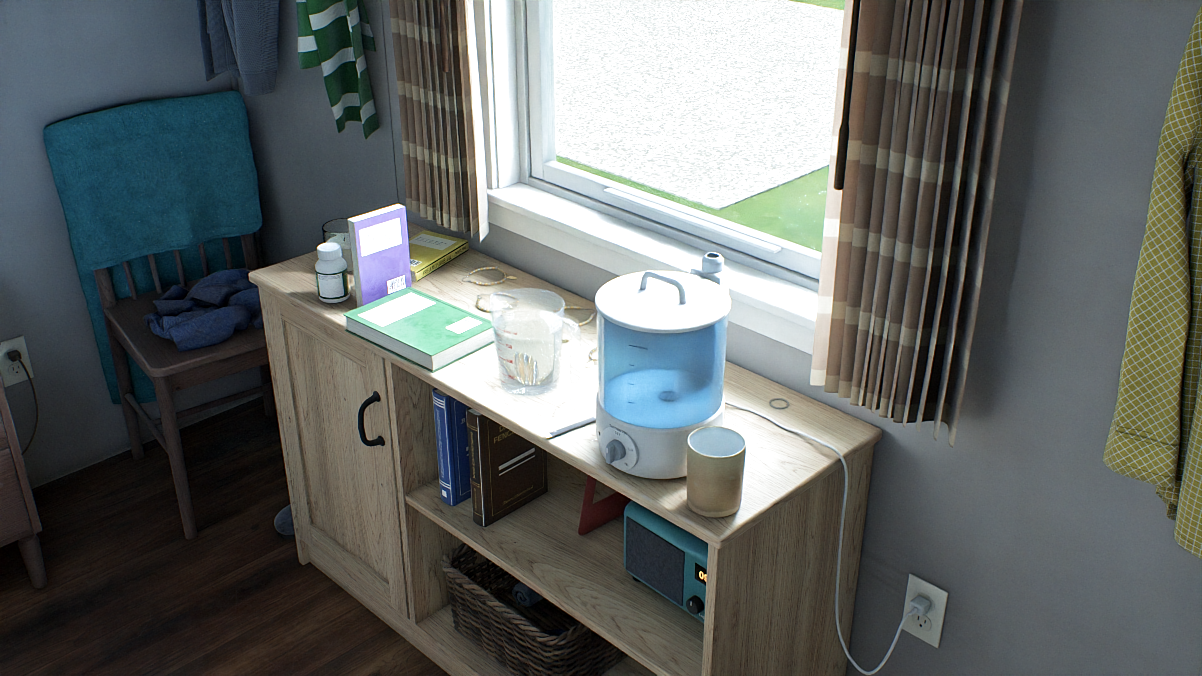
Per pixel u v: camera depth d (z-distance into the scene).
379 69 2.508
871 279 1.659
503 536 2.122
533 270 2.359
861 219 1.635
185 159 2.819
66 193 2.739
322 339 2.250
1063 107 1.476
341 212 2.817
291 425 2.477
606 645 2.224
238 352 2.650
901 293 1.630
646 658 1.848
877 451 1.877
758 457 1.769
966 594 1.845
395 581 2.371
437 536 2.341
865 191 1.615
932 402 1.698
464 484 2.203
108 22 2.703
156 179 2.795
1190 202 1.325
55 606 2.559
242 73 2.657
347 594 2.593
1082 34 1.429
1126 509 1.599
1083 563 1.675
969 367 1.702
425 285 2.304
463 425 2.149
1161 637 1.625
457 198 2.306
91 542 2.757
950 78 1.467
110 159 2.716
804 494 1.750
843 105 1.547
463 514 2.181
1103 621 1.683
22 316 2.786
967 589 1.840
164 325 2.603
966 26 1.442
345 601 2.572
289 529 2.749
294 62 2.743
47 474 2.964
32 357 2.836
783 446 1.796
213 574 2.654
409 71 2.281
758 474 1.729
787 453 1.779
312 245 2.973
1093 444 1.602
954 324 1.584
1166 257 1.324
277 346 2.399
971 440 1.742
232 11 2.625
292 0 2.661
